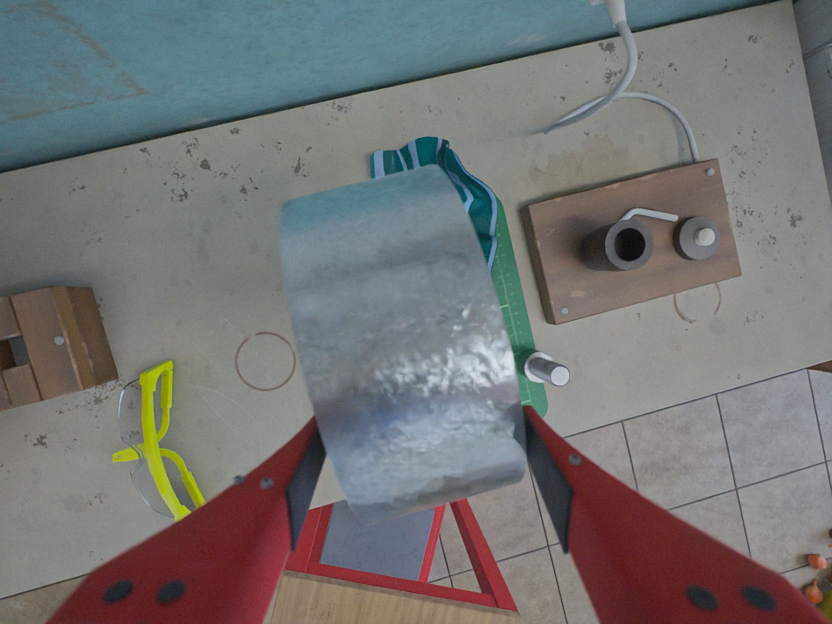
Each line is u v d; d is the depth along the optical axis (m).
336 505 1.058
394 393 0.125
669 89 0.433
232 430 0.412
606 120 0.429
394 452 0.130
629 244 0.378
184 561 0.081
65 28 0.251
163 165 0.397
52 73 0.286
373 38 0.338
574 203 0.407
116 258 0.397
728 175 0.442
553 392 0.436
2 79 0.280
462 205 0.138
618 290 0.414
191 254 0.402
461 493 0.153
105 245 0.396
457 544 1.347
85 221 0.394
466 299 0.126
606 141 0.430
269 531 0.094
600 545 0.088
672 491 1.398
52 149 0.380
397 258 0.130
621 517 0.092
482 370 0.126
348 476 0.132
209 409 0.410
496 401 0.129
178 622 0.069
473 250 0.130
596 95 0.427
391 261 0.130
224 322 0.407
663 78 0.432
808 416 1.426
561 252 0.408
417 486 0.140
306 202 0.155
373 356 0.124
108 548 0.407
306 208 0.150
